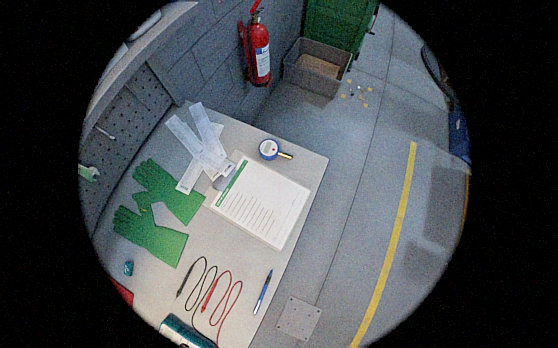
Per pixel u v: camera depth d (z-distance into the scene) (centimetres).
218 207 56.6
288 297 123.7
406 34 230.8
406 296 120.7
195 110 69.3
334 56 181.5
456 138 154.1
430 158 160.0
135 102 51.2
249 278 50.2
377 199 147.3
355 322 116.4
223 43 82.9
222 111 111.5
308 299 123.1
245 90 128.2
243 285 49.5
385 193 149.0
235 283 49.4
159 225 54.9
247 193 58.1
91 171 43.3
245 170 60.7
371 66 199.4
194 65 72.7
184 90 74.1
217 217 55.9
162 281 49.3
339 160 159.0
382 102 181.2
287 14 132.9
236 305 47.6
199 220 55.6
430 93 188.5
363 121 172.8
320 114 175.1
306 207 57.0
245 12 85.5
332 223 141.3
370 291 123.8
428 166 157.2
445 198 146.6
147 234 53.6
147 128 60.2
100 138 44.2
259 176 60.0
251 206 56.7
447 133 170.1
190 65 70.6
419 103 182.4
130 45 24.1
